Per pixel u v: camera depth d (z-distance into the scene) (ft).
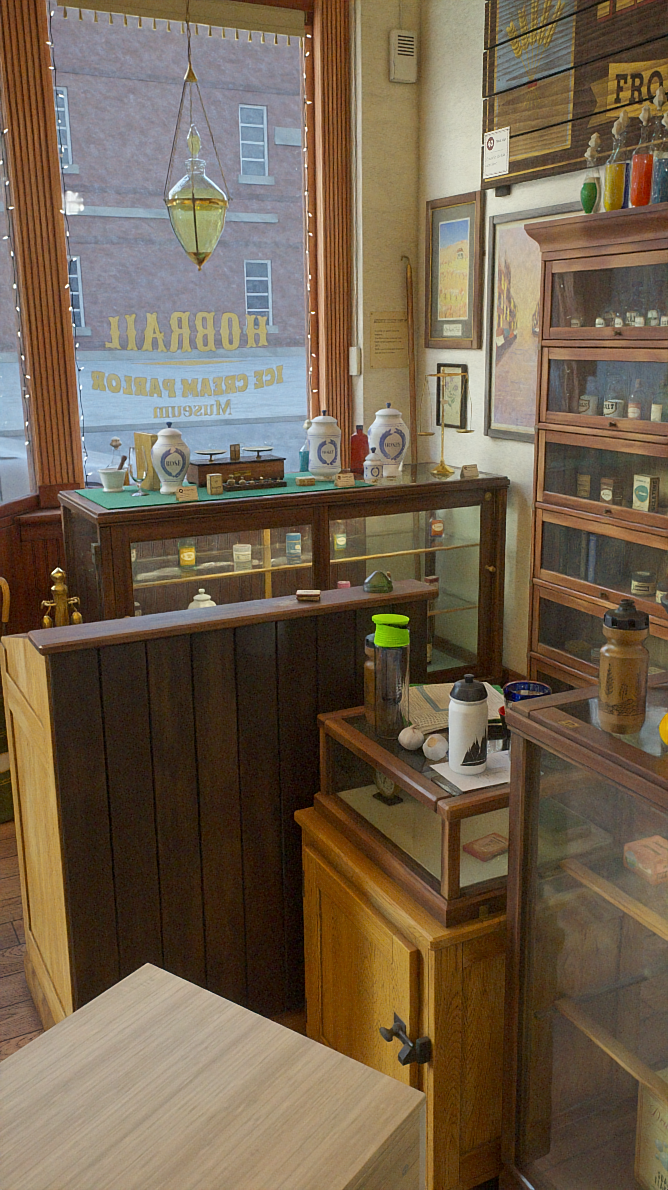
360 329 16.209
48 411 14.625
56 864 7.364
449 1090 6.487
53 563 14.651
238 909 7.887
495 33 13.782
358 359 16.286
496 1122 6.769
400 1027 6.536
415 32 15.372
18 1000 9.050
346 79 15.561
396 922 6.590
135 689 7.130
